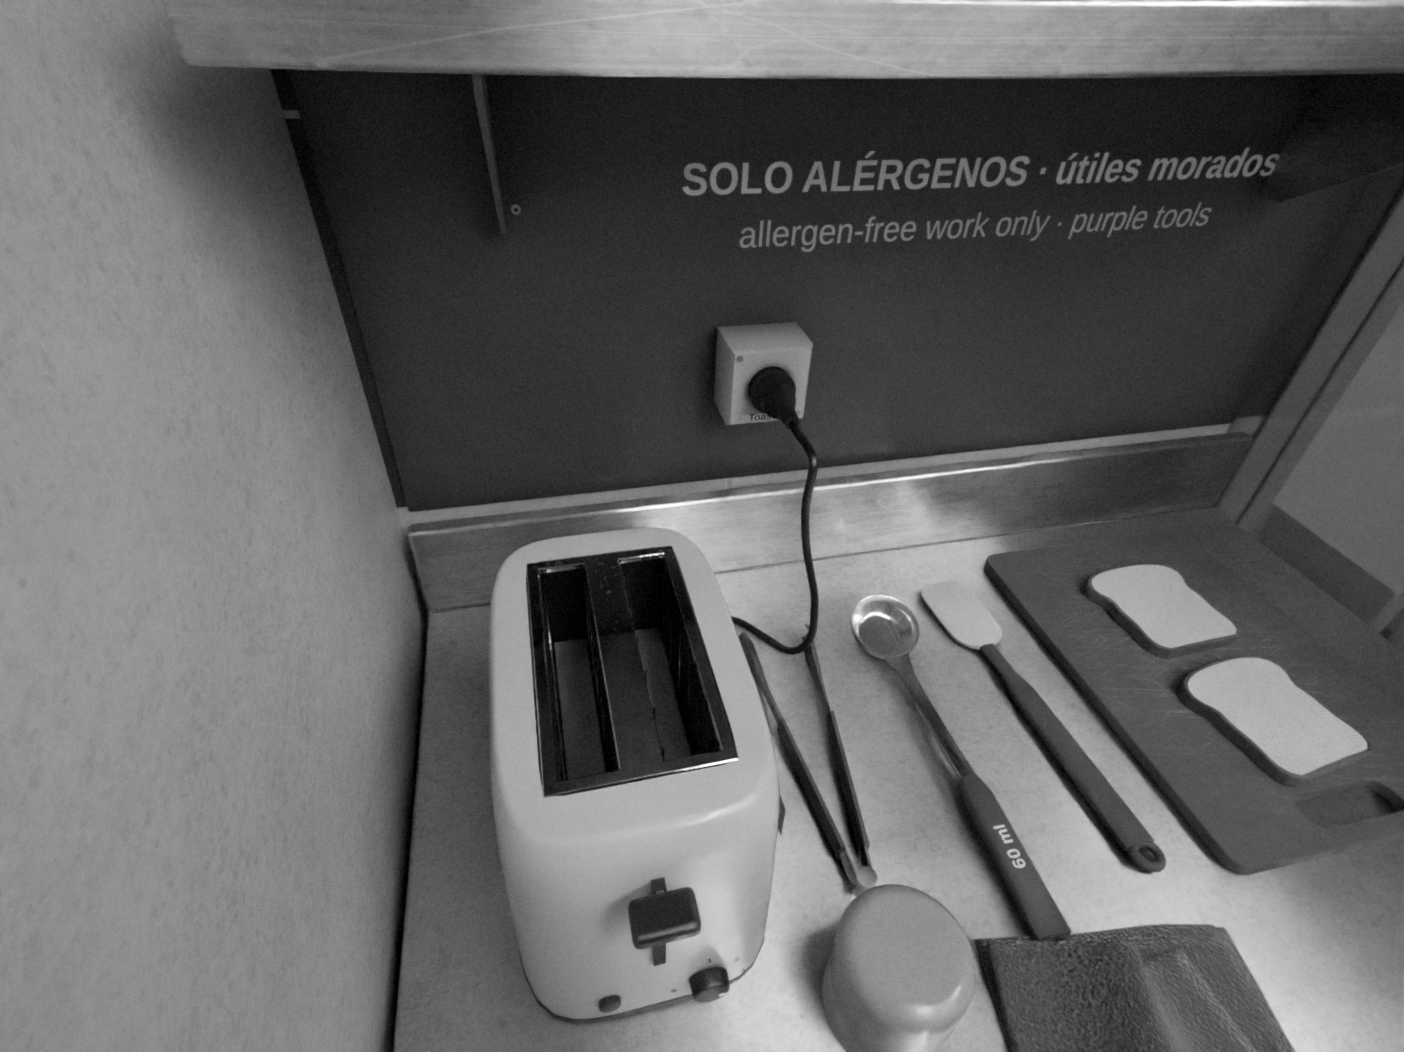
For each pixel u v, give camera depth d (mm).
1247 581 827
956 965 428
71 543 224
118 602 244
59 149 245
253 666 340
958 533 855
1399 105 602
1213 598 785
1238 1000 491
